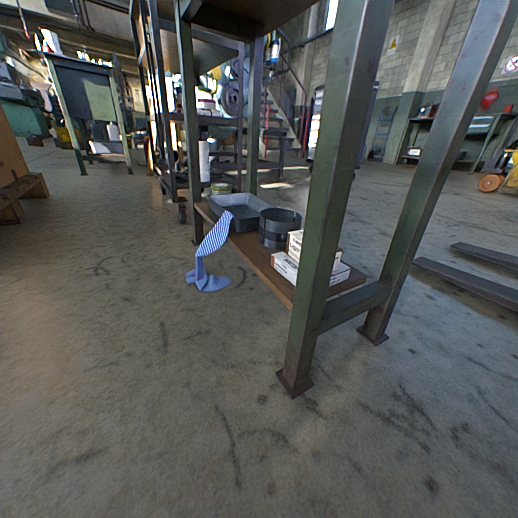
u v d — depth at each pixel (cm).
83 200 163.0
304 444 41.4
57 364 52.6
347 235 132.4
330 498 35.6
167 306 71.6
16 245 100.0
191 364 54.3
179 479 36.5
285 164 429.3
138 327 63.4
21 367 51.8
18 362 52.8
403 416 46.7
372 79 27.0
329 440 42.2
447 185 308.2
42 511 33.4
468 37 38.1
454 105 40.6
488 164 270.4
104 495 34.8
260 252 63.0
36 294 73.1
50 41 222.4
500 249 125.2
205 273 85.8
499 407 50.0
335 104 27.8
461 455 41.9
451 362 59.1
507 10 34.5
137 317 66.7
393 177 355.7
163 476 36.7
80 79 215.0
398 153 522.2
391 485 37.5
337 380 52.7
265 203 89.3
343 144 28.7
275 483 36.6
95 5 747.0
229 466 38.1
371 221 157.7
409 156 518.3
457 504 36.4
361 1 23.4
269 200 191.5
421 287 88.8
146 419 43.6
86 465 37.6
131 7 134.7
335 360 57.5
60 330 61.1
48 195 165.5
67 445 39.8
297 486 36.5
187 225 132.3
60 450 39.2
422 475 38.9
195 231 108.0
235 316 69.5
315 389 50.6
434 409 48.4
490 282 84.5
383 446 42.0
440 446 42.8
